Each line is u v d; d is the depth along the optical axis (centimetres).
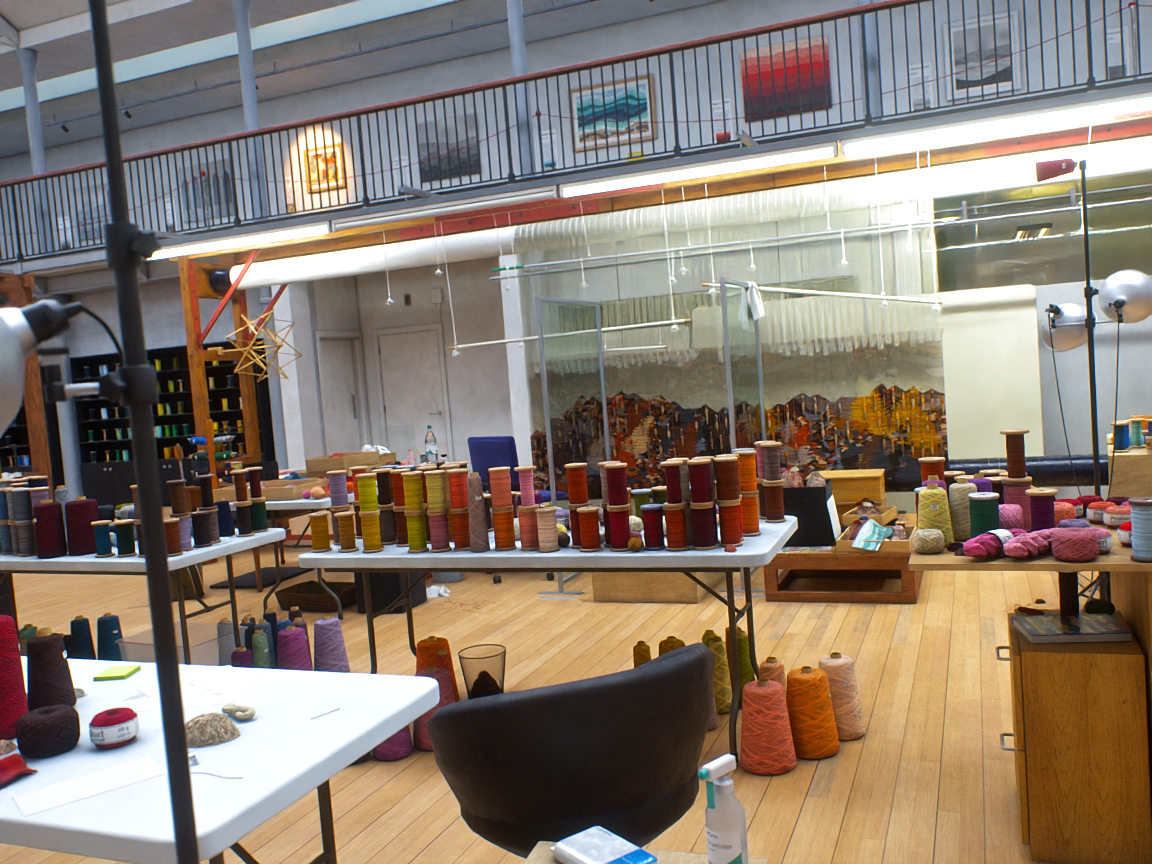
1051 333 468.2
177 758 116.1
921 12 1263.4
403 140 1558.3
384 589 596.0
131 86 1558.7
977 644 446.3
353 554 377.5
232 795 158.1
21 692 196.3
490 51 1489.9
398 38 1405.3
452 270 1273.7
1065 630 262.6
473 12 1329.9
